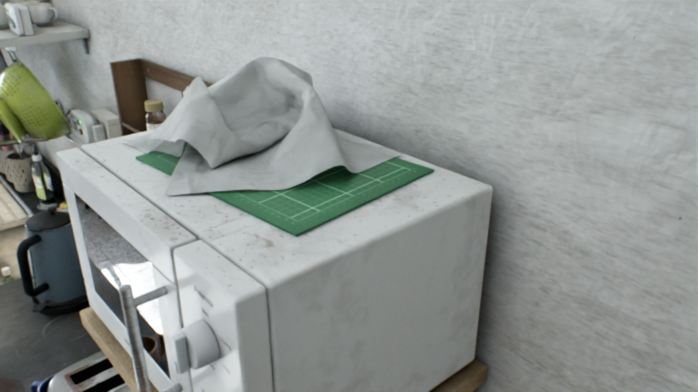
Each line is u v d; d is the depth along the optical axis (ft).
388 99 2.560
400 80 2.474
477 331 2.543
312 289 1.691
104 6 4.774
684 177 1.720
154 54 4.289
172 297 1.884
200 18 3.626
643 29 1.691
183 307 1.831
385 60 2.508
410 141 2.531
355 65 2.662
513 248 2.271
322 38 2.786
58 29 5.199
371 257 1.822
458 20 2.167
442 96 2.327
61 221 4.995
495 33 2.064
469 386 2.468
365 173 2.249
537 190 2.116
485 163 2.259
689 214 1.738
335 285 1.752
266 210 1.961
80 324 5.022
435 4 2.226
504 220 2.267
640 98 1.751
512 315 2.367
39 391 3.870
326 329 1.788
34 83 5.182
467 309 2.319
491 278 2.398
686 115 1.668
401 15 2.369
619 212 1.903
